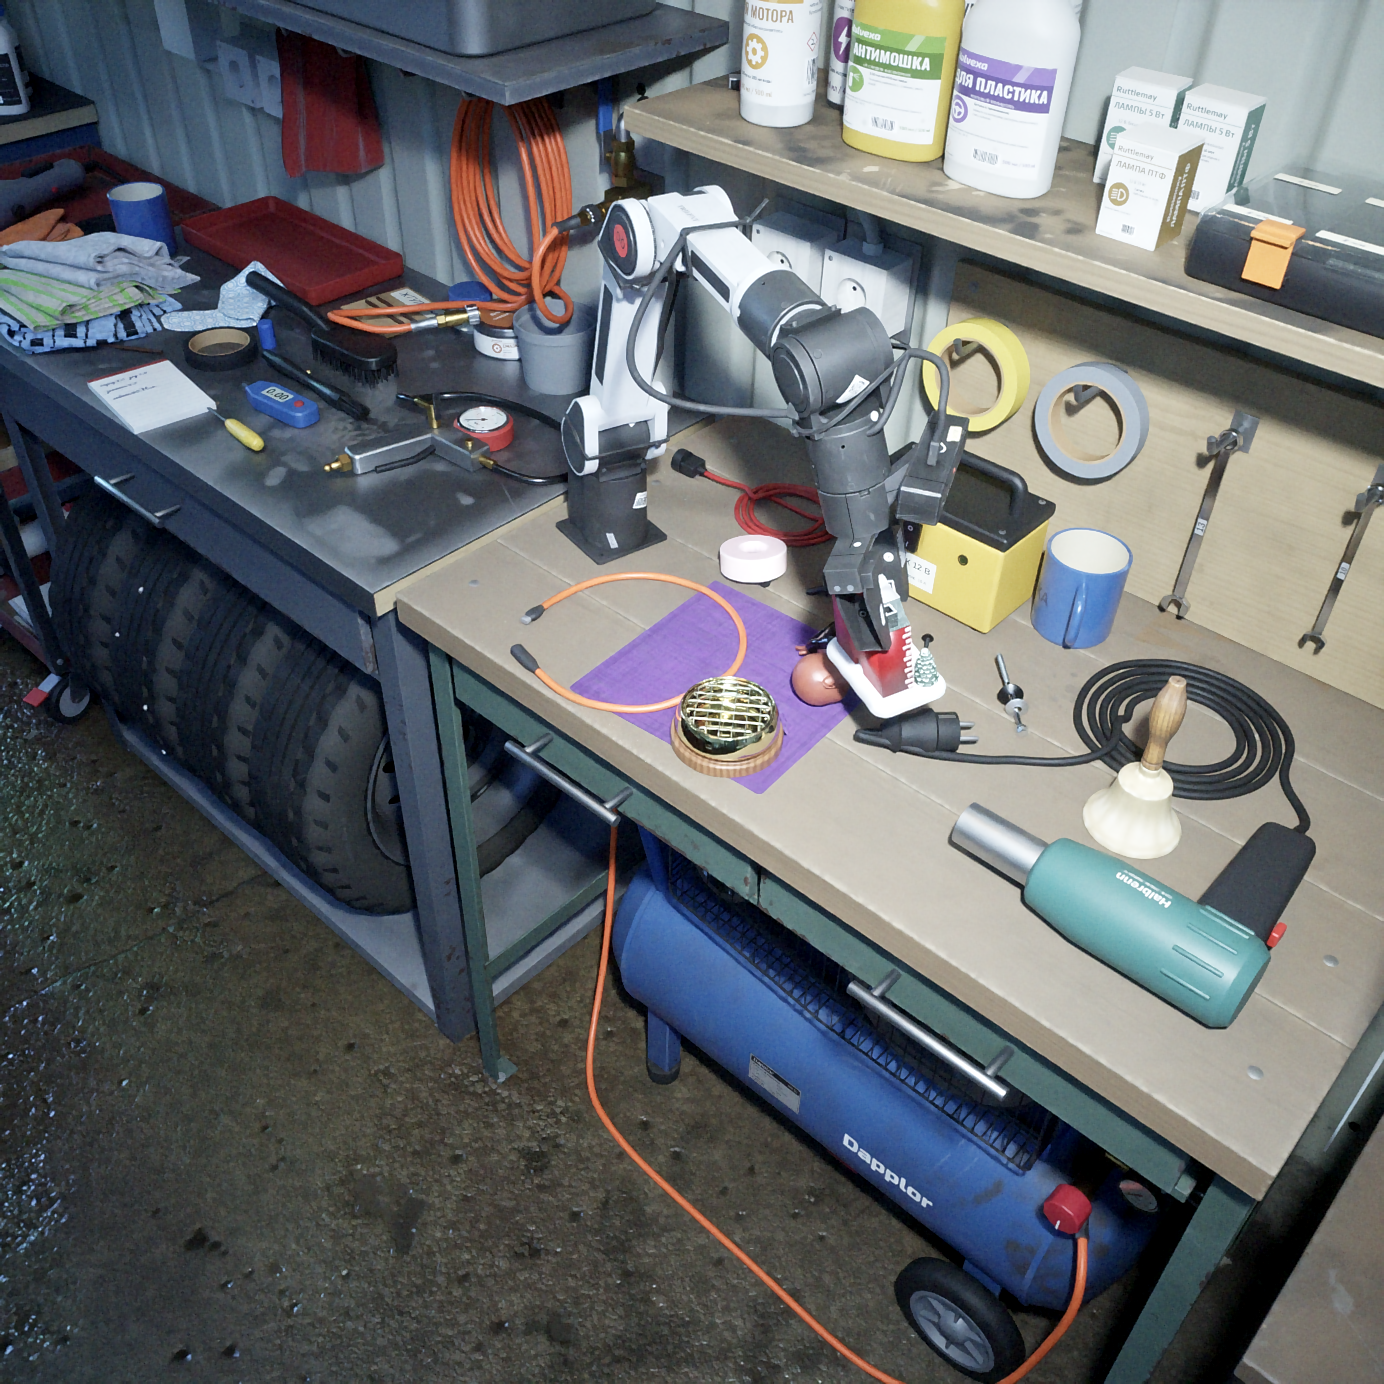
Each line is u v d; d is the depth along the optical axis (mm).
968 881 1088
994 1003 1014
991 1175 1471
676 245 1029
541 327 1758
